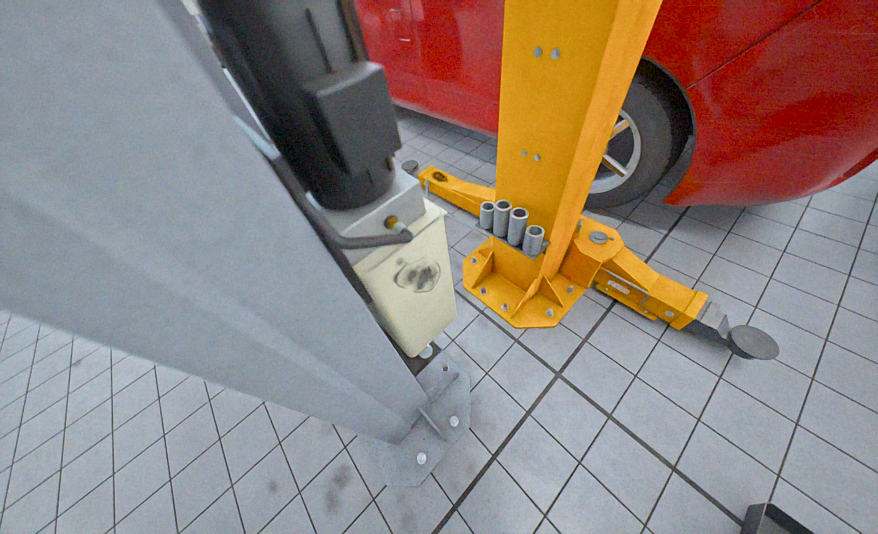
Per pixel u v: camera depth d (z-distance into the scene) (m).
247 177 0.232
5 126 0.144
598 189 1.418
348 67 0.283
